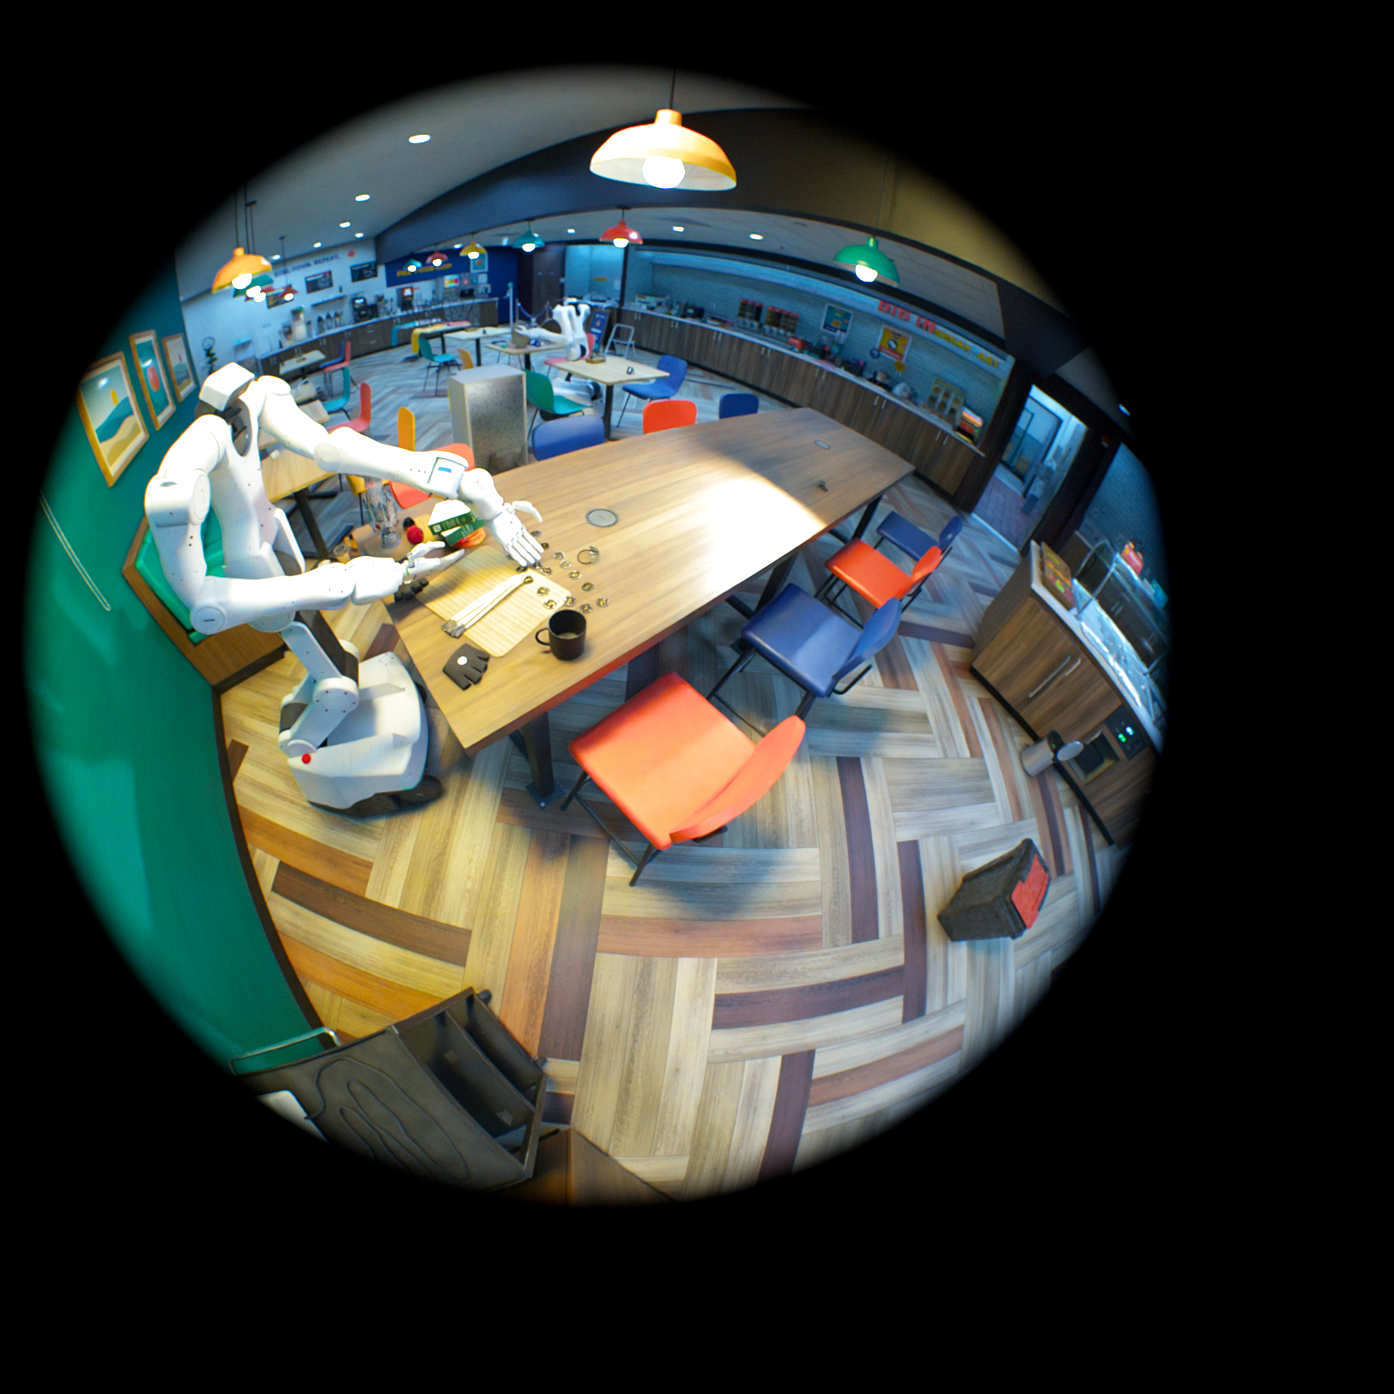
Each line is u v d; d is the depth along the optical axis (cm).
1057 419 393.9
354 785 126.1
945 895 124.4
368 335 688.3
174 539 43.4
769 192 125.0
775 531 131.2
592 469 149.2
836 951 116.5
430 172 217.0
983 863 130.8
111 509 92.0
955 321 268.9
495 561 111.3
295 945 103.8
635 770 103.5
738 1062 89.5
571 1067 90.0
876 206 91.3
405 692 150.8
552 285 766.8
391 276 650.7
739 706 193.3
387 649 202.5
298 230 285.4
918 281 211.9
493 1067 61.4
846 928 122.6
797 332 507.1
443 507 112.5
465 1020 89.9
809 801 161.6
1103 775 118.1
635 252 579.0
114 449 91.9
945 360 346.8
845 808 158.6
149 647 110.9
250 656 175.5
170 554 44.5
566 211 231.9
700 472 154.3
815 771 171.2
